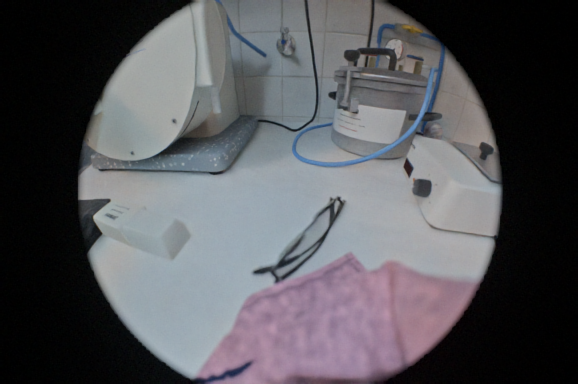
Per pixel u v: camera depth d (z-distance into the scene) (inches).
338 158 13.78
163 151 11.29
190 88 7.76
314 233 7.79
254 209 9.00
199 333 4.65
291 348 4.03
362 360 3.58
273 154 14.24
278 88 19.69
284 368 3.69
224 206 9.16
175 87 7.75
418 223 8.26
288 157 13.83
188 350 4.24
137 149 9.74
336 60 17.67
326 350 3.83
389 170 12.40
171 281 5.87
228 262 6.61
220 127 13.93
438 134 15.68
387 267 4.51
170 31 6.34
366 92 11.54
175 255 6.68
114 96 7.94
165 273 6.10
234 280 6.05
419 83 10.15
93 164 11.49
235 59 18.18
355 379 3.31
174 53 6.90
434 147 9.31
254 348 4.18
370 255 6.90
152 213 7.02
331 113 20.84
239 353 4.02
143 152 9.83
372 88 11.04
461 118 14.80
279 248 7.16
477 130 12.92
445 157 8.29
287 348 4.05
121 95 7.93
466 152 8.41
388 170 12.40
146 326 4.57
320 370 3.58
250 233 7.76
